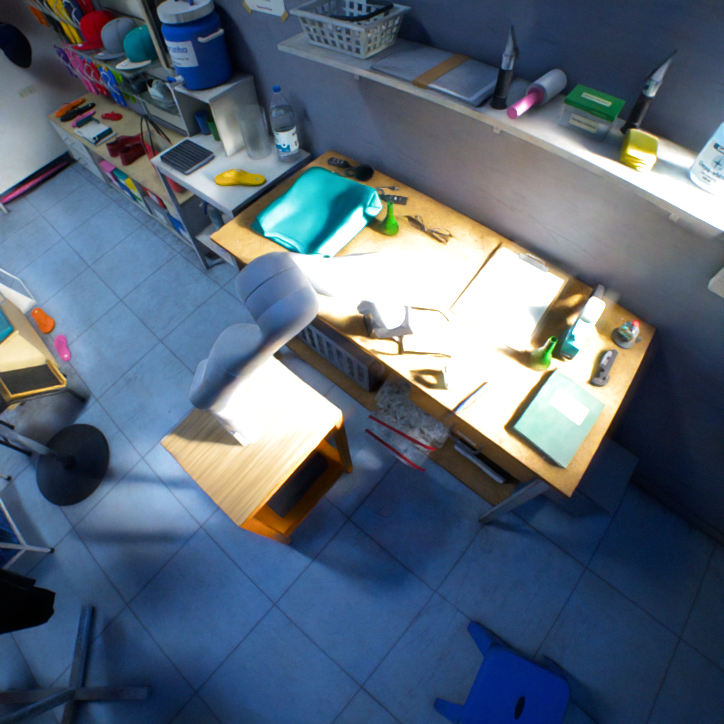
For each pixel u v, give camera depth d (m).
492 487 1.498
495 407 0.994
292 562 1.577
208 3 1.246
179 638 1.438
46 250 2.516
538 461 0.924
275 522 1.513
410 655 1.396
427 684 1.344
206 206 1.932
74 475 1.734
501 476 1.463
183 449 1.121
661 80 0.664
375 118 1.275
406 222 1.308
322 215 1.310
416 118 1.170
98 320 2.198
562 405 0.970
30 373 1.766
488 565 1.541
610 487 1.375
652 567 1.486
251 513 1.041
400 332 0.998
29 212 2.738
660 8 0.625
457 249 1.245
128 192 2.524
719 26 0.595
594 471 1.407
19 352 1.762
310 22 0.930
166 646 1.423
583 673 1.327
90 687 1.330
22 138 2.577
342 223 1.251
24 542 1.468
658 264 0.963
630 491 1.641
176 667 1.387
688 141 0.732
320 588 1.526
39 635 1.437
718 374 1.037
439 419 1.140
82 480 1.726
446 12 0.872
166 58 1.528
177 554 1.596
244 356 0.630
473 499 1.671
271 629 1.455
